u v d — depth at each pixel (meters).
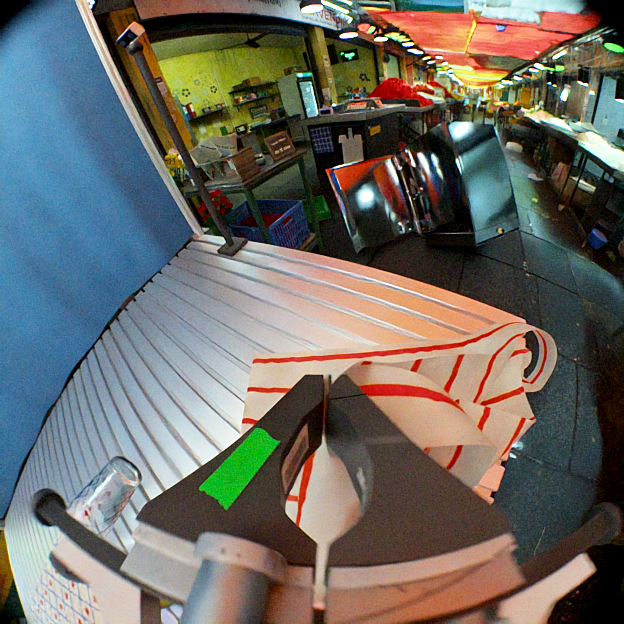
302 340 0.322
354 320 0.317
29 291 0.274
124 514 0.196
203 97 2.700
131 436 0.284
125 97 0.260
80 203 0.323
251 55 2.743
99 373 0.381
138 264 0.515
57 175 0.246
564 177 1.364
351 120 1.490
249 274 0.437
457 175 0.880
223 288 0.431
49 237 0.293
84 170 0.292
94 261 0.417
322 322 0.328
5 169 0.135
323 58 1.853
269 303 0.383
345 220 1.322
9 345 0.248
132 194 0.422
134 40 0.116
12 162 0.142
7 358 0.240
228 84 2.872
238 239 0.516
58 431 0.308
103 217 0.384
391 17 1.555
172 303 0.449
